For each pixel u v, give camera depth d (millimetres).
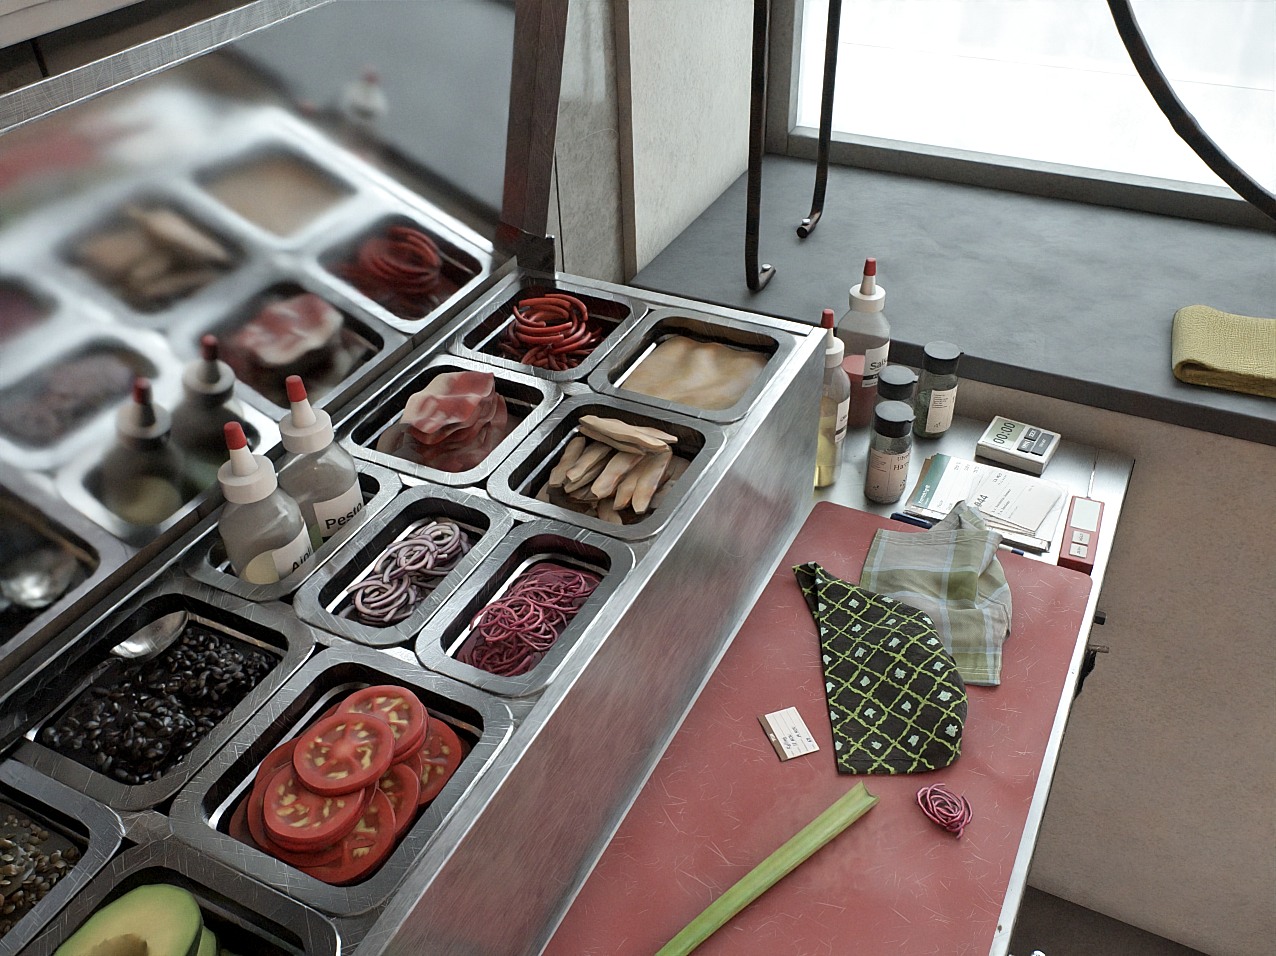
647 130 1449
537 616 820
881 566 1127
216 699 765
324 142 837
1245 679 1424
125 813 685
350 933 618
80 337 699
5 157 599
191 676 776
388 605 848
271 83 760
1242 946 1695
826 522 1192
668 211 1574
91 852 662
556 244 1348
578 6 1254
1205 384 1271
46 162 624
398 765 714
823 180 1604
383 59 860
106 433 755
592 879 863
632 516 938
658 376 1098
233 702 782
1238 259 1513
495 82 1025
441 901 657
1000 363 1326
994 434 1303
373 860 667
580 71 1294
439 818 673
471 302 1213
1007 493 1229
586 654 776
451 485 933
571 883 855
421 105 932
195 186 735
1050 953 1745
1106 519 1207
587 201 1391
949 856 871
